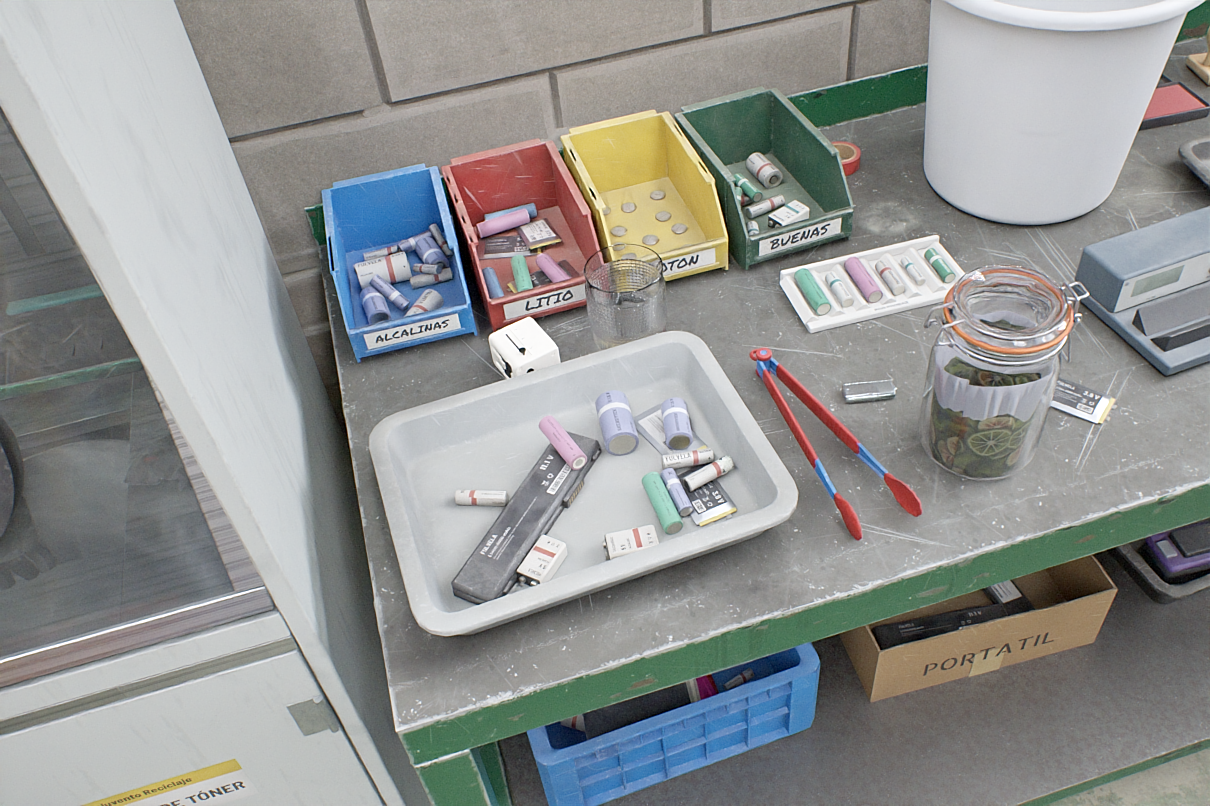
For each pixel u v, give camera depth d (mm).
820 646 1610
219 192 1043
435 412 1029
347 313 1146
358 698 1053
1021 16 1028
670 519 946
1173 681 1522
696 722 1391
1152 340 1055
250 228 1185
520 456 1040
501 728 890
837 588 906
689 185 1270
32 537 917
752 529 897
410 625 916
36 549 927
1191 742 1456
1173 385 1039
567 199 1252
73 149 594
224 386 822
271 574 857
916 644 1449
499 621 898
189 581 970
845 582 910
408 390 1127
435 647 898
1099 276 1085
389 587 947
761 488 958
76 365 1144
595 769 1407
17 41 547
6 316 1149
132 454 1094
